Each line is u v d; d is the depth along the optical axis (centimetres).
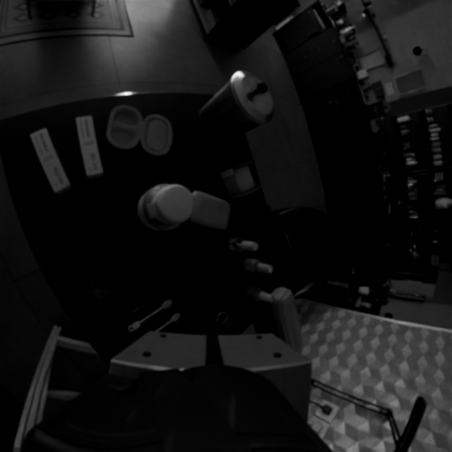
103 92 77.7
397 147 182.2
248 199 43.4
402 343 58.1
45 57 52.3
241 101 24.6
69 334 66.5
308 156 231.0
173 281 31.0
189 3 108.3
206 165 35.8
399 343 59.1
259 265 38.5
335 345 77.7
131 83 87.5
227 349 12.2
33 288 57.9
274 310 45.9
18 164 15.4
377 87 163.4
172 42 102.3
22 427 14.2
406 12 86.6
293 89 219.6
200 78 119.9
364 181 206.1
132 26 81.2
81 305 20.9
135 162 26.8
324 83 187.9
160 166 29.7
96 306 22.4
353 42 147.2
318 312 105.5
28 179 16.6
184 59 110.0
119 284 25.0
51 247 18.8
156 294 28.3
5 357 41.7
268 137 171.8
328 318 97.3
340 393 53.2
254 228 44.6
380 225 208.0
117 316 24.3
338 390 50.4
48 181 18.5
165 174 30.3
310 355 78.7
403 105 152.6
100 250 23.4
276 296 46.1
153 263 28.8
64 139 19.5
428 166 157.4
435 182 156.1
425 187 169.4
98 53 71.4
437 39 79.8
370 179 198.7
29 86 50.7
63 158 19.7
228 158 39.5
